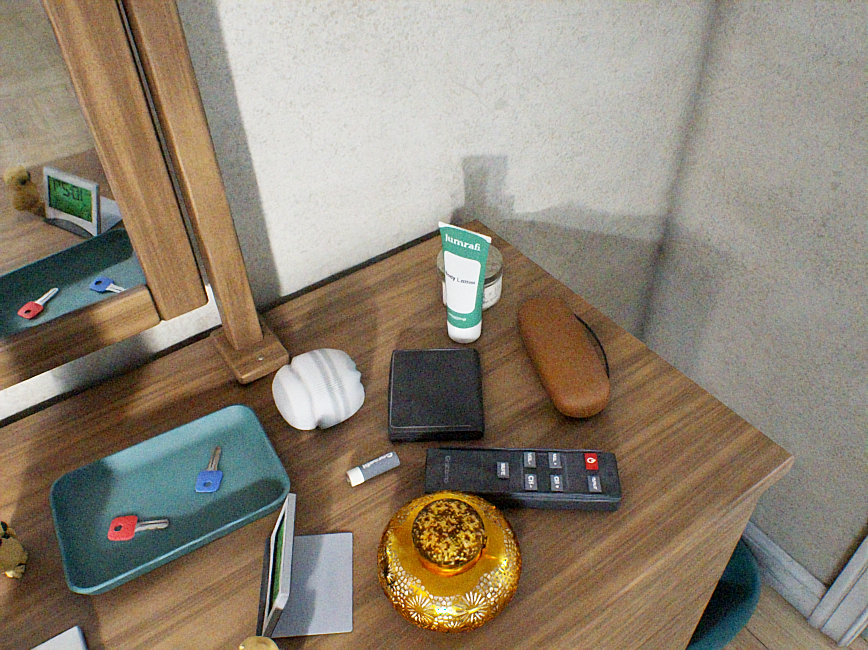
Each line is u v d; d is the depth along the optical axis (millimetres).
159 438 673
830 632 1367
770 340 1211
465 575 531
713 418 694
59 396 761
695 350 1373
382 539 567
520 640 543
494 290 808
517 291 844
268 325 795
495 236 926
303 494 646
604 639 656
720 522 625
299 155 771
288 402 667
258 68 690
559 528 612
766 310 1192
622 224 1218
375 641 546
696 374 1398
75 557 596
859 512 1203
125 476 662
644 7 957
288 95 724
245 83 691
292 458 675
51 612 571
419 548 529
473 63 840
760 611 1416
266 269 829
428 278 867
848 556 1263
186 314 798
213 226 661
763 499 1385
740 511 692
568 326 738
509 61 871
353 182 833
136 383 754
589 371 693
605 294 1314
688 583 733
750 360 1267
